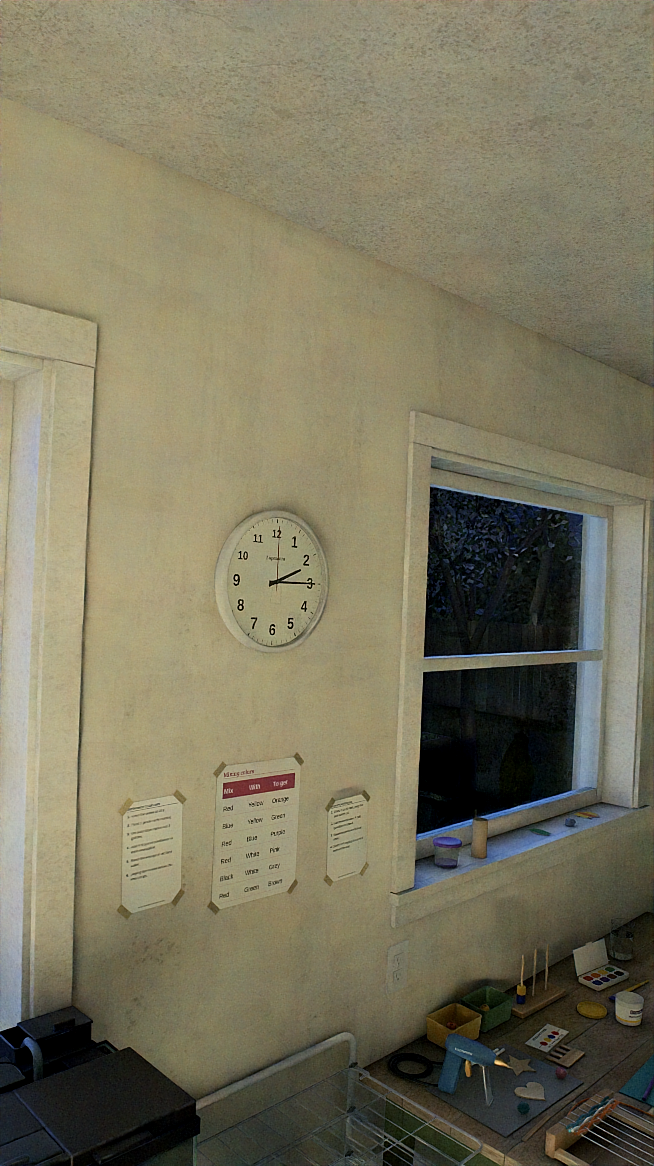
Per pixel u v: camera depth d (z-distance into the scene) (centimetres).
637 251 173.3
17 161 126.9
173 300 147.8
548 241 171.0
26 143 127.8
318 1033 177.2
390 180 148.4
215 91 122.5
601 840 261.8
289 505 168.2
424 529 195.8
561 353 240.6
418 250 179.0
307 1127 175.5
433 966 204.8
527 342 227.9
